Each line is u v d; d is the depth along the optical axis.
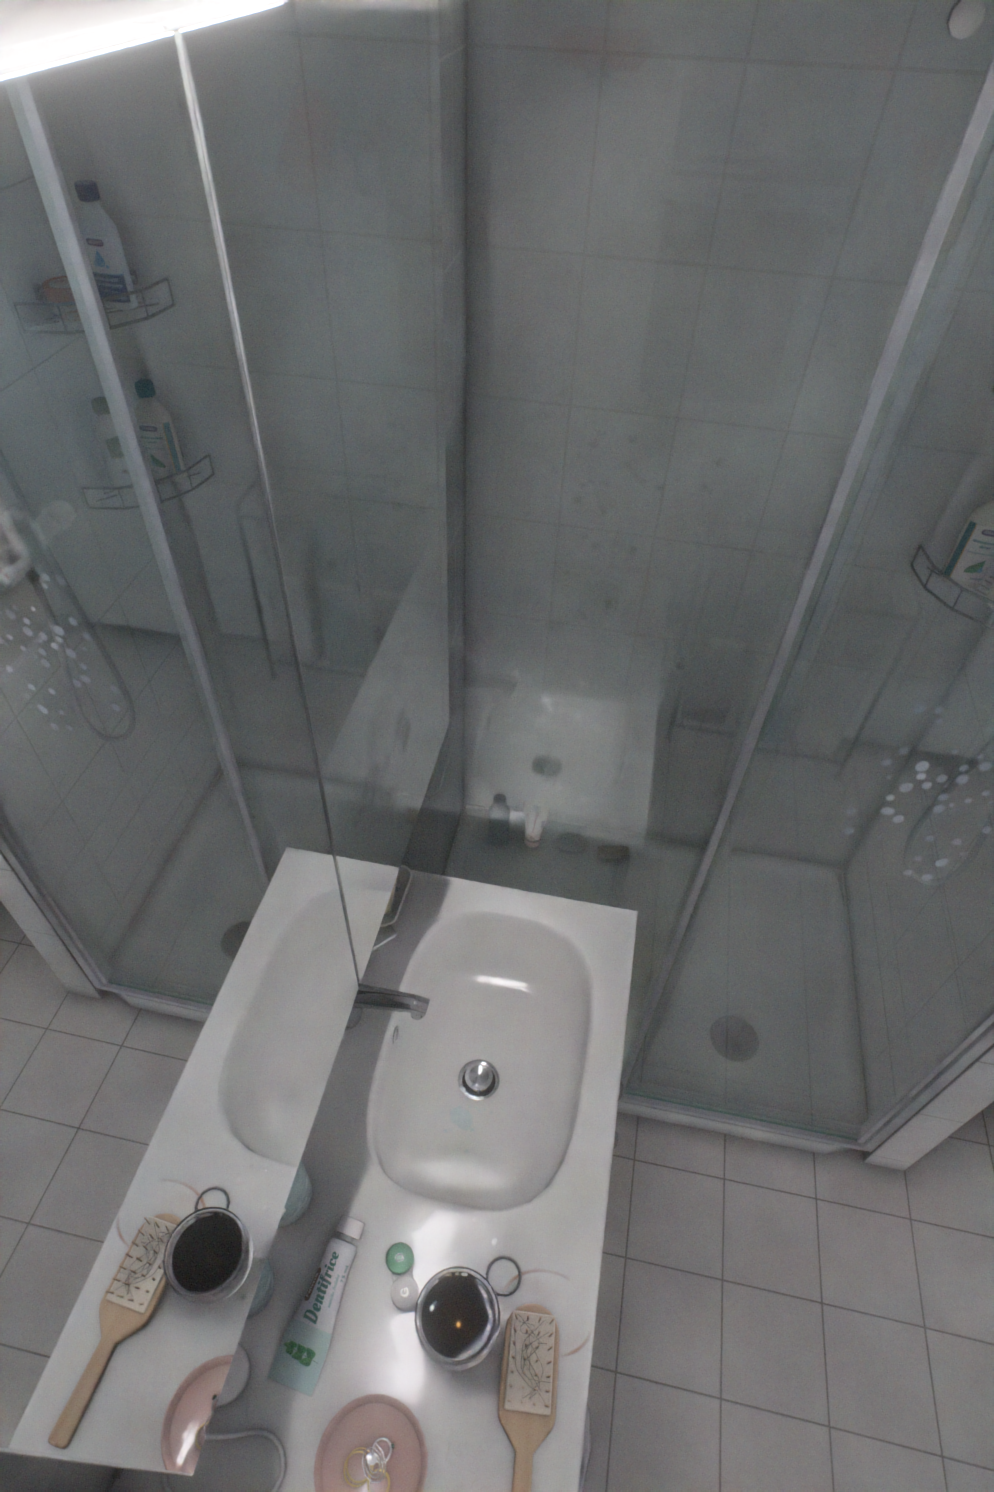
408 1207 0.976
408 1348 0.882
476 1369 0.871
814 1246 1.719
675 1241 1.720
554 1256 0.944
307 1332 0.881
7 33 0.248
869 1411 1.535
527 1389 0.848
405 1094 1.183
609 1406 1.531
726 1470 1.474
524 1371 0.858
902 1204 1.777
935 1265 1.700
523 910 1.259
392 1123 1.145
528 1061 1.231
